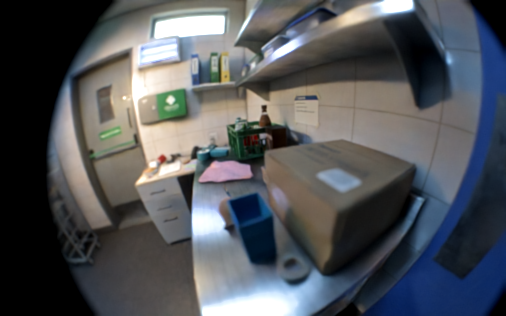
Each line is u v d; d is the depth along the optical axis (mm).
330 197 205
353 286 231
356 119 510
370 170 279
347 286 231
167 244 1193
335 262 242
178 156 1379
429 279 219
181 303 700
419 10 93
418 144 337
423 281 233
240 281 245
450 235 186
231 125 1080
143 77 937
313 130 745
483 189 127
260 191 552
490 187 115
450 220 188
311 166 302
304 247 301
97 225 945
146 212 1496
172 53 986
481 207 130
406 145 371
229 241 339
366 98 448
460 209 170
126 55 743
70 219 578
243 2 1086
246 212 327
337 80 529
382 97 397
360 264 272
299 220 291
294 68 654
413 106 321
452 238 181
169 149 1372
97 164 934
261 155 884
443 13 128
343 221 191
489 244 106
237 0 1041
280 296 221
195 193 532
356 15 160
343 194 210
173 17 847
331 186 231
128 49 692
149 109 1066
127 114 1047
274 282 248
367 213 224
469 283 125
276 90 976
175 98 1149
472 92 167
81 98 552
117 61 718
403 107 348
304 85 710
